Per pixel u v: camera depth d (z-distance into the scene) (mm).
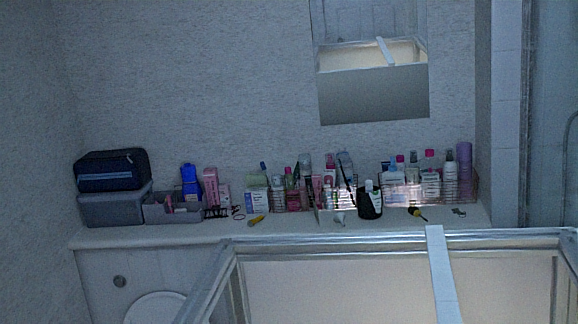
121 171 2136
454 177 2010
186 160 2249
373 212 1986
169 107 2183
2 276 1740
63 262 2076
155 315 2167
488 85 1776
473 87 2013
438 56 1992
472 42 1962
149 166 2234
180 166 2261
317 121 2127
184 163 2186
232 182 2256
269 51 2061
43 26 2045
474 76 2000
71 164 2173
